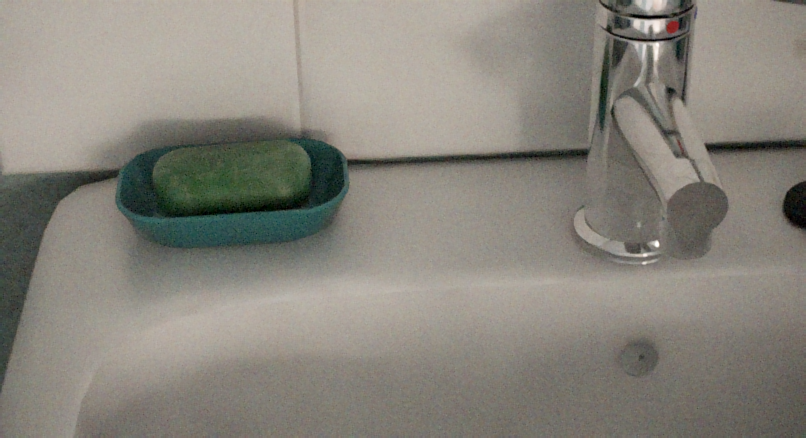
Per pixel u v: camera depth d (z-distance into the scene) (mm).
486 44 742
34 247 799
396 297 690
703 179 573
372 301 690
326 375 706
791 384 723
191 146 748
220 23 729
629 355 708
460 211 738
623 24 642
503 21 736
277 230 703
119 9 723
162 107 752
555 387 718
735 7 738
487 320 699
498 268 697
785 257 699
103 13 723
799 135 778
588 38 743
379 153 772
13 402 622
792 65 756
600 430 729
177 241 703
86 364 644
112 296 684
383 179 764
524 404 721
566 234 719
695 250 593
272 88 749
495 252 707
